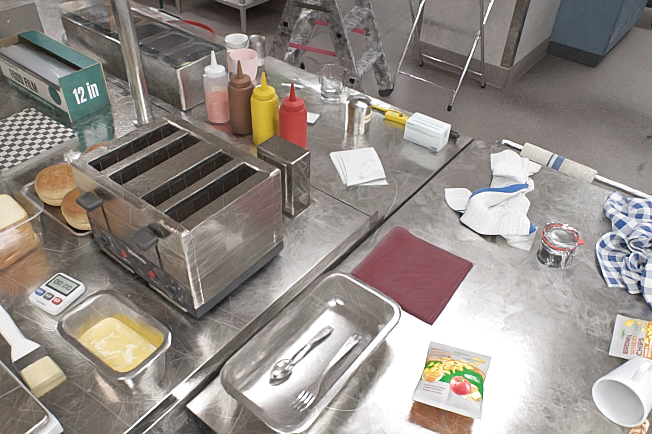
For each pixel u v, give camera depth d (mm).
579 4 3719
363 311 1057
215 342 945
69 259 1080
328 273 1054
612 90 3629
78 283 1011
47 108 1499
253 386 939
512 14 3320
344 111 1636
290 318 987
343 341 1015
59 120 1456
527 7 3279
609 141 3160
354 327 1040
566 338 1038
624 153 3072
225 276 979
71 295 991
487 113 3353
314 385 938
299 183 1160
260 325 1014
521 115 3348
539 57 3937
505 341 1028
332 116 1612
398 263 1165
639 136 3211
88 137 1401
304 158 1133
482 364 950
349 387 945
